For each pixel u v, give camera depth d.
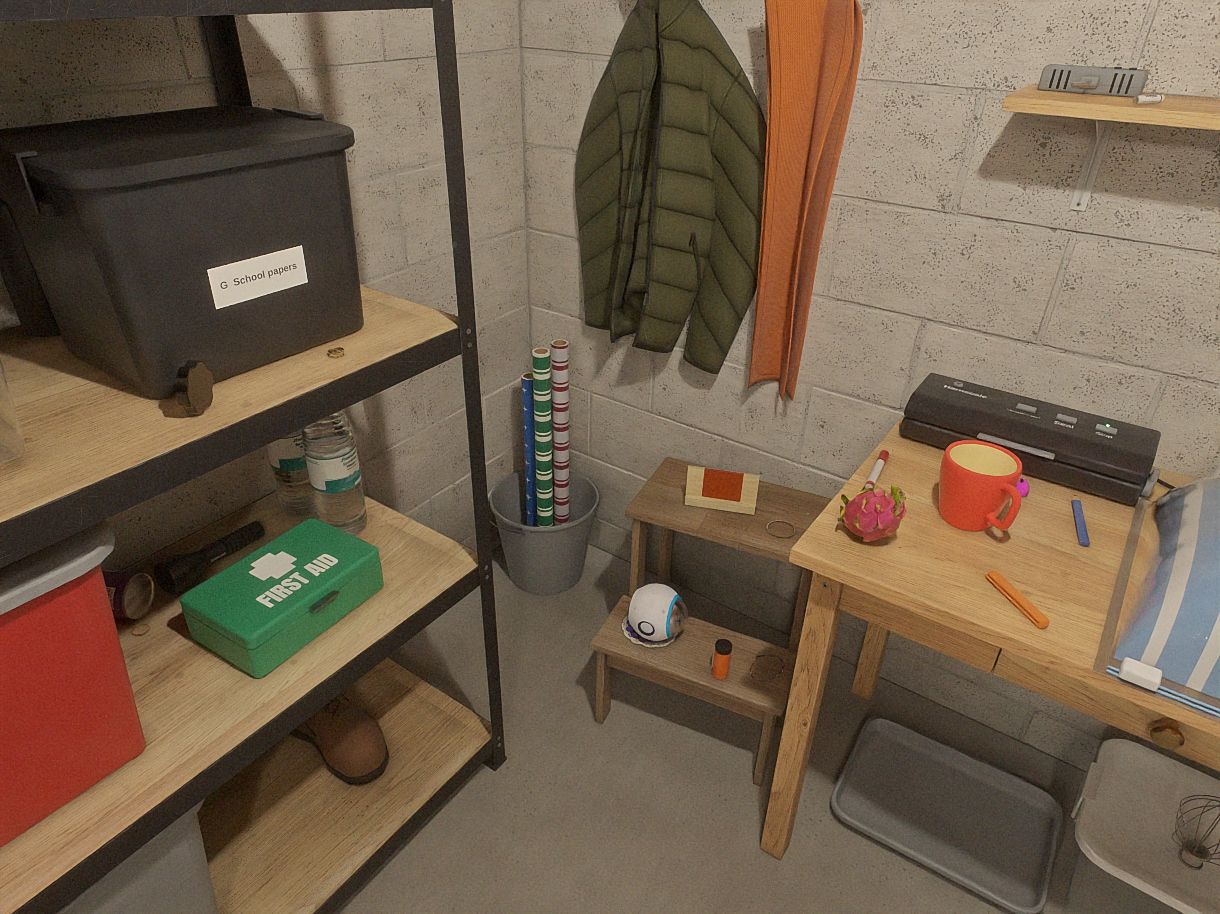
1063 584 1.152
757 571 2.080
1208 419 1.364
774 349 1.759
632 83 1.652
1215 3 1.151
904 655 1.923
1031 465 1.376
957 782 1.744
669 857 1.589
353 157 1.569
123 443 0.910
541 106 1.869
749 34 1.532
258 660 1.203
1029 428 1.371
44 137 0.978
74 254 0.933
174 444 0.910
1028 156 1.353
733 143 1.602
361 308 1.182
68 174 0.834
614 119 1.732
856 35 1.337
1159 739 1.012
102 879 1.068
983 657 1.145
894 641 1.922
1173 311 1.329
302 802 1.563
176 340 0.973
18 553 0.803
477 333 2.022
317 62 1.446
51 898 0.960
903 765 1.777
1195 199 1.252
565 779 1.733
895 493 1.158
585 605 2.197
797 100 1.462
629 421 2.121
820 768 1.770
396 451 1.922
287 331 1.090
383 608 1.357
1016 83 1.322
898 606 1.191
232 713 1.167
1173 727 1.004
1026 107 1.173
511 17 1.786
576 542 2.144
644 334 1.792
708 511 1.735
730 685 1.642
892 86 1.431
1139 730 1.056
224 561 1.454
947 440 1.442
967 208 1.438
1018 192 1.383
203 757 1.103
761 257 1.627
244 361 1.055
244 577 1.289
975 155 1.397
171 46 1.245
